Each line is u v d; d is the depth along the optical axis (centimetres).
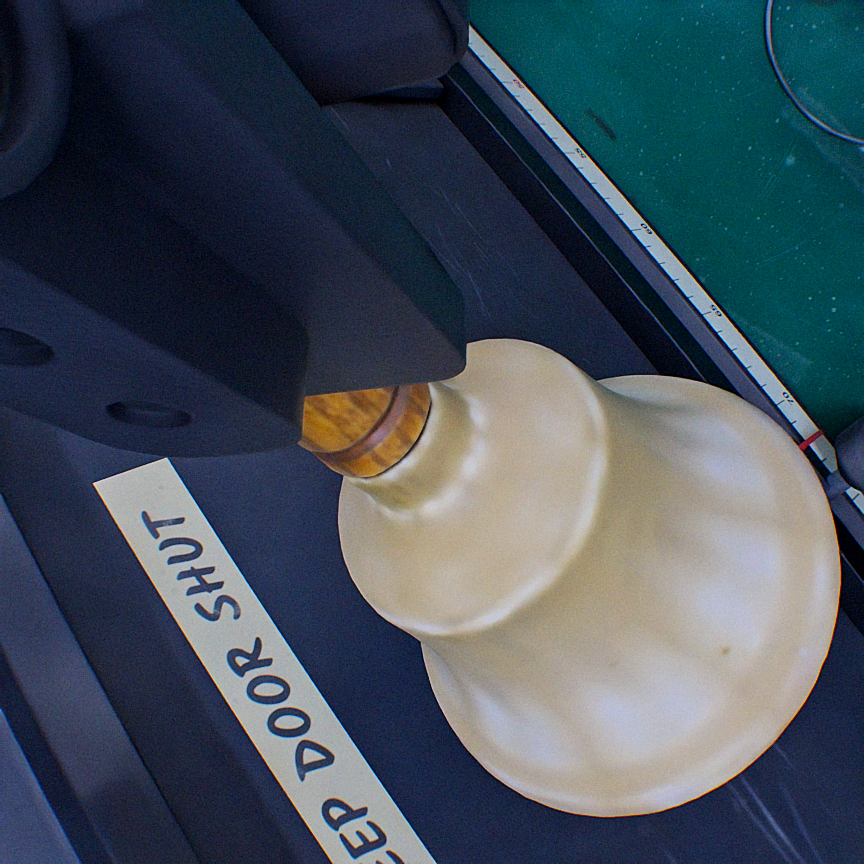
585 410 10.9
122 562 18.3
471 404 10.9
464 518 10.6
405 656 20.6
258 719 17.8
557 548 10.4
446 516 10.7
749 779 24.0
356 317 5.5
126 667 17.1
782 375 37.0
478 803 19.3
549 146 38.8
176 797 16.1
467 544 10.6
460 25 6.9
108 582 17.9
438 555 10.8
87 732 14.6
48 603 15.6
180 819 15.9
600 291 35.4
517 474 10.6
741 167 35.7
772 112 34.2
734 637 12.4
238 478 21.2
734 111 35.3
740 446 13.9
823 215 33.9
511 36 41.7
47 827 16.1
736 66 34.7
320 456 10.0
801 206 34.5
